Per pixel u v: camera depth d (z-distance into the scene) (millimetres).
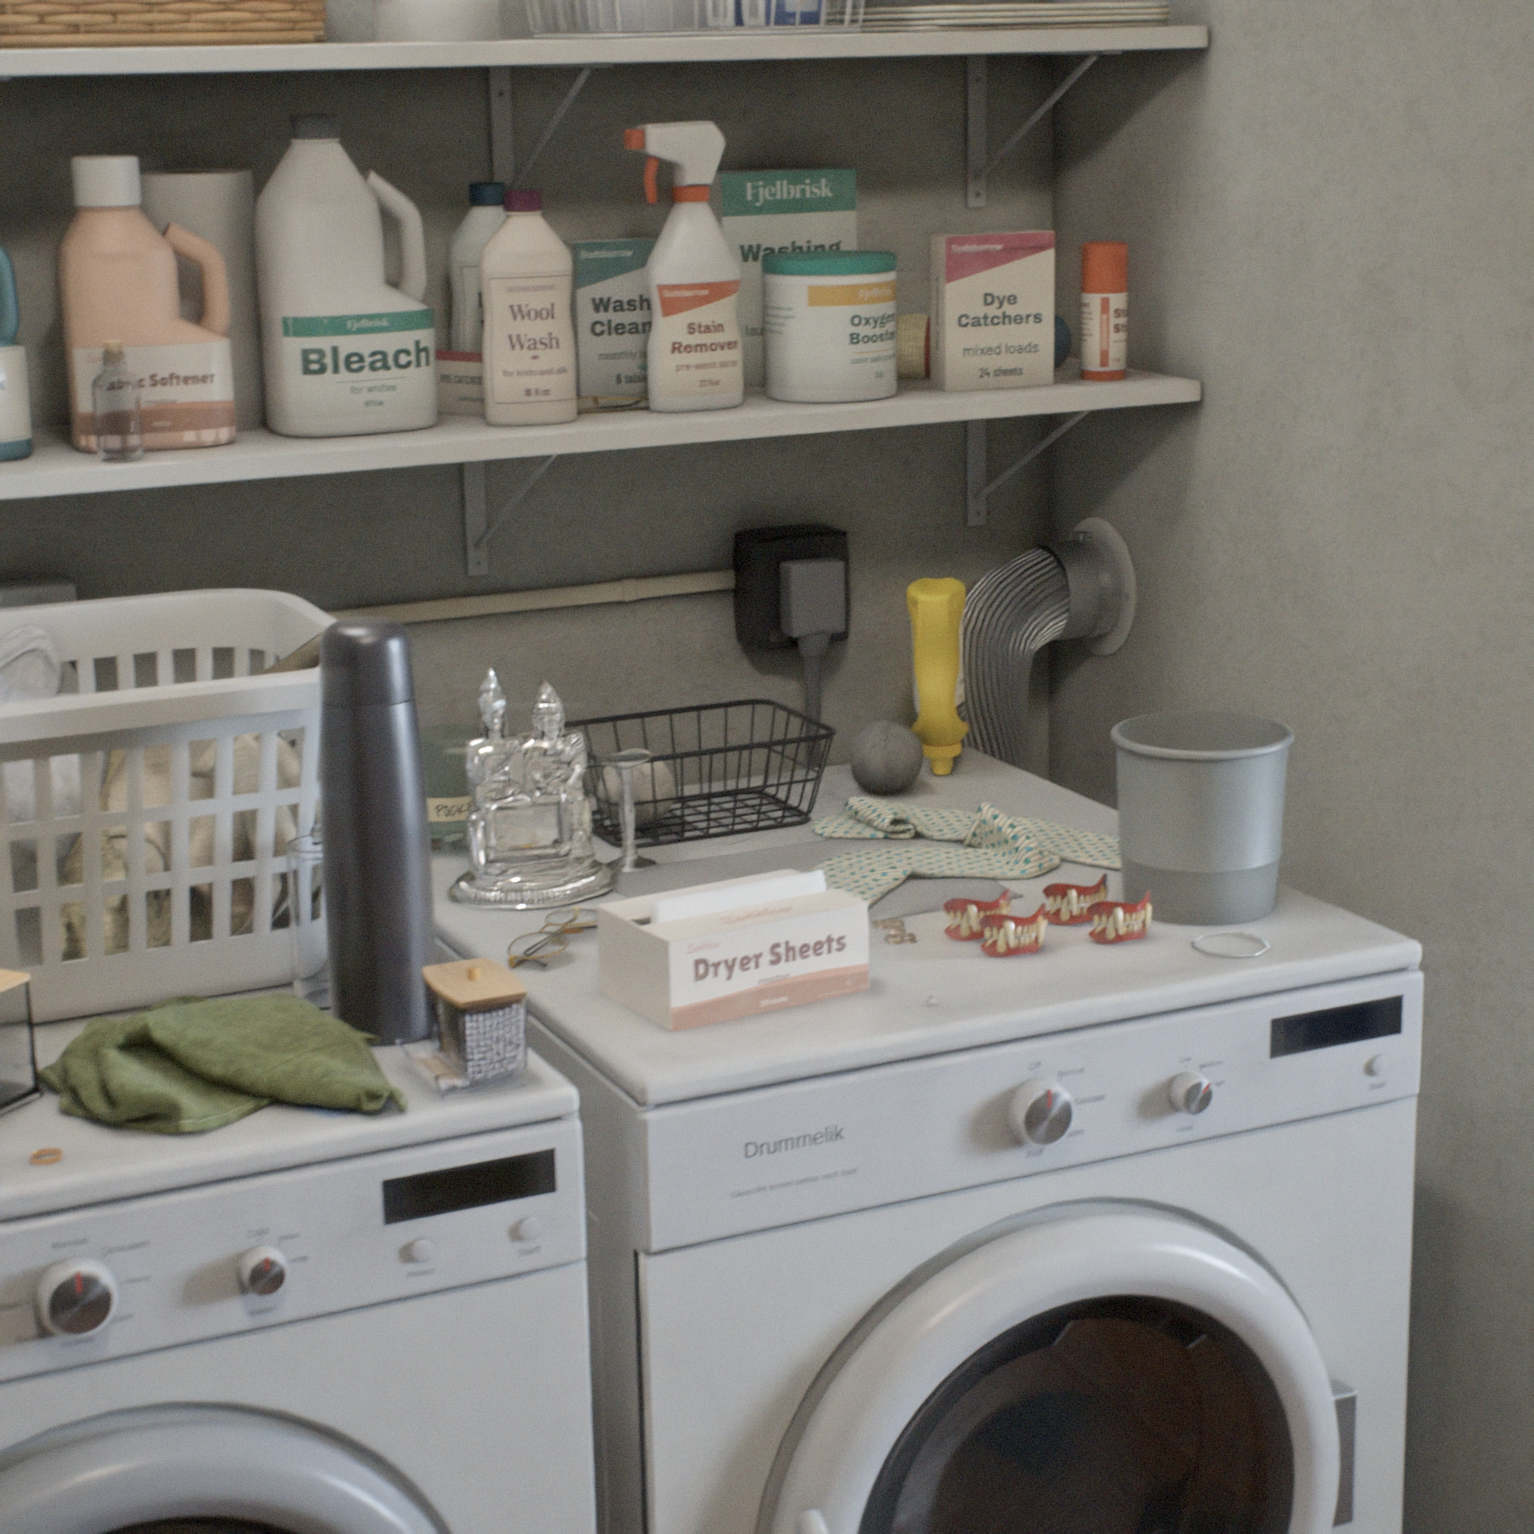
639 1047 2120
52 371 2690
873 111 2986
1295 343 2728
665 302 2683
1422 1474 2766
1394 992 2324
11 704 2087
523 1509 2100
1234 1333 2283
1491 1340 2642
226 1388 1979
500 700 2458
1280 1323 2293
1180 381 2869
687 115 2901
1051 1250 2193
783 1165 2114
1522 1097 2557
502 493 2904
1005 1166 2199
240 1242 1956
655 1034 2147
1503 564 2492
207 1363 1969
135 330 2486
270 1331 1985
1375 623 2667
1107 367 2879
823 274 2721
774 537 2980
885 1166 2153
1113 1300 2239
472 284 2742
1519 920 2531
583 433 2605
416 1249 2009
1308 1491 2345
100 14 2386
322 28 2492
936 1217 2187
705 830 2690
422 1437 2052
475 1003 2014
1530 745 2489
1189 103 2840
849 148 2984
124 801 2281
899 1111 2147
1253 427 2807
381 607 2864
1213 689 2926
